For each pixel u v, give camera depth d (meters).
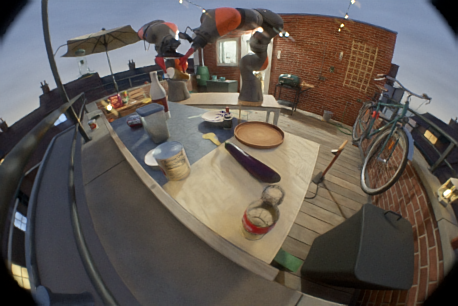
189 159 0.410
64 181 1.134
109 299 0.053
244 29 0.480
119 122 0.684
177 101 1.136
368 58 1.482
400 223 0.292
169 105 0.876
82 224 0.751
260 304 0.145
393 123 0.647
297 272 0.607
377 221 0.356
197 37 0.402
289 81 2.466
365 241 0.303
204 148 0.456
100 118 1.072
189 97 1.200
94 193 0.365
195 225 0.166
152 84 0.532
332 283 0.387
